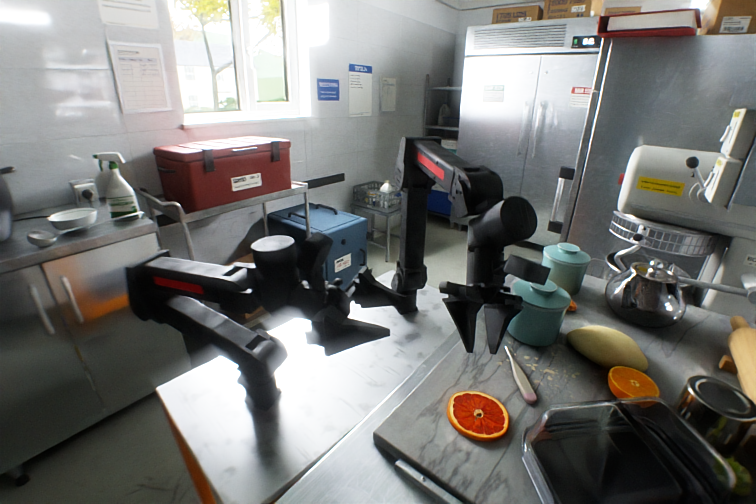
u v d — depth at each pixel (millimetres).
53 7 1287
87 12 1378
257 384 585
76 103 1448
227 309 537
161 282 581
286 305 483
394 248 3336
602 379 538
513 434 449
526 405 494
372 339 426
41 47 1297
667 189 861
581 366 568
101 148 1576
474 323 480
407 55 3191
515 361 570
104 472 1241
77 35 1376
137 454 1322
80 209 1250
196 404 620
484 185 519
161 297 614
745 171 616
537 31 2584
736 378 530
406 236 808
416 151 698
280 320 2231
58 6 1298
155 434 1414
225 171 1611
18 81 1273
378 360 747
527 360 585
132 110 1622
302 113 2577
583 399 501
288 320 2233
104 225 1247
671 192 857
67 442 1346
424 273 851
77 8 1347
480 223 498
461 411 480
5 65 1229
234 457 526
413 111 3517
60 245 1065
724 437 395
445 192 3819
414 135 3650
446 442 439
